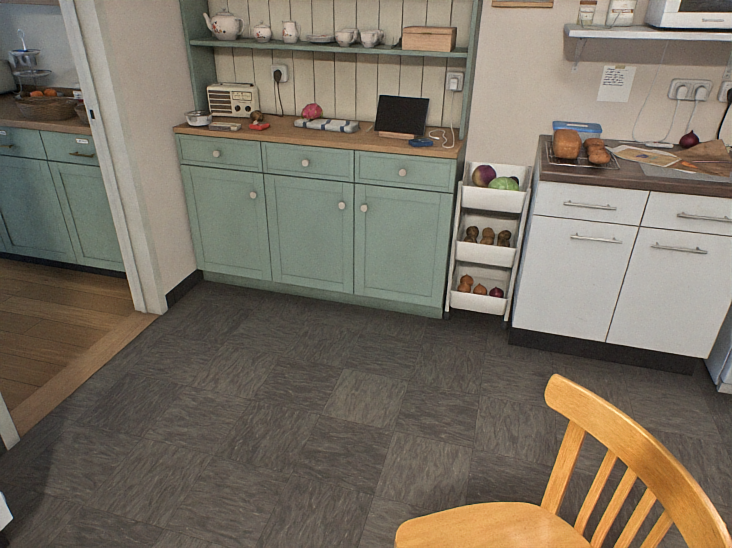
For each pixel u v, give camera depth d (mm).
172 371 2334
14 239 3043
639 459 1016
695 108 2256
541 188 2072
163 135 2535
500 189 2338
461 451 1954
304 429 2040
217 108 2730
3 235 3043
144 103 2375
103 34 2084
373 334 2596
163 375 2310
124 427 2041
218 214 2739
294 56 2661
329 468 1878
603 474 1097
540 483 1834
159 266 2652
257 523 1686
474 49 2282
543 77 2411
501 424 2076
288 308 2795
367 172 2397
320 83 2689
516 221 2735
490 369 2371
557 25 2301
